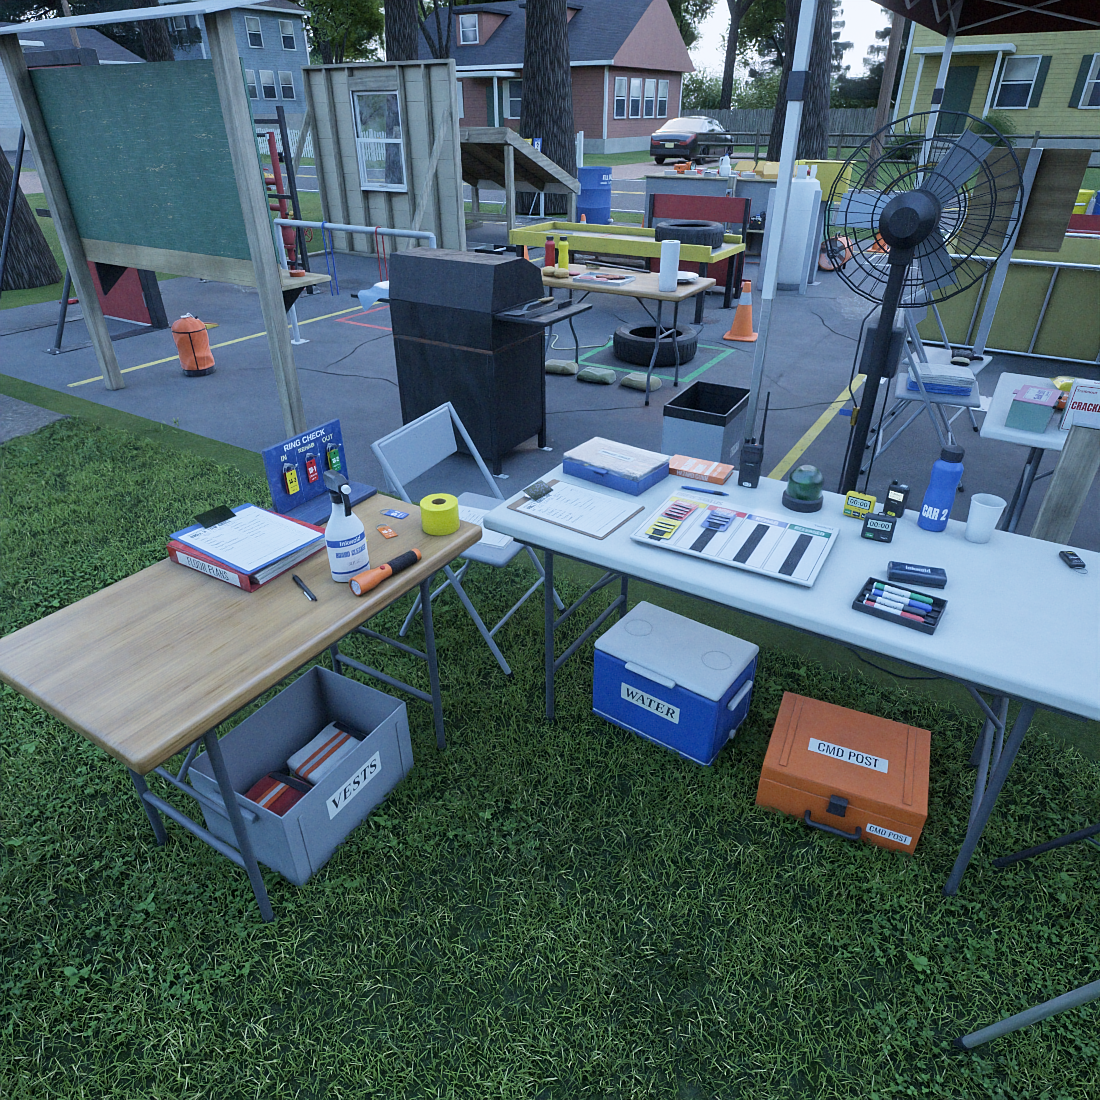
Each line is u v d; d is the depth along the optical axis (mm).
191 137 3894
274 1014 1622
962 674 1503
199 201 4076
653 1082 1505
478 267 3535
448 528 1942
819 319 6983
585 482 2221
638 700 2259
